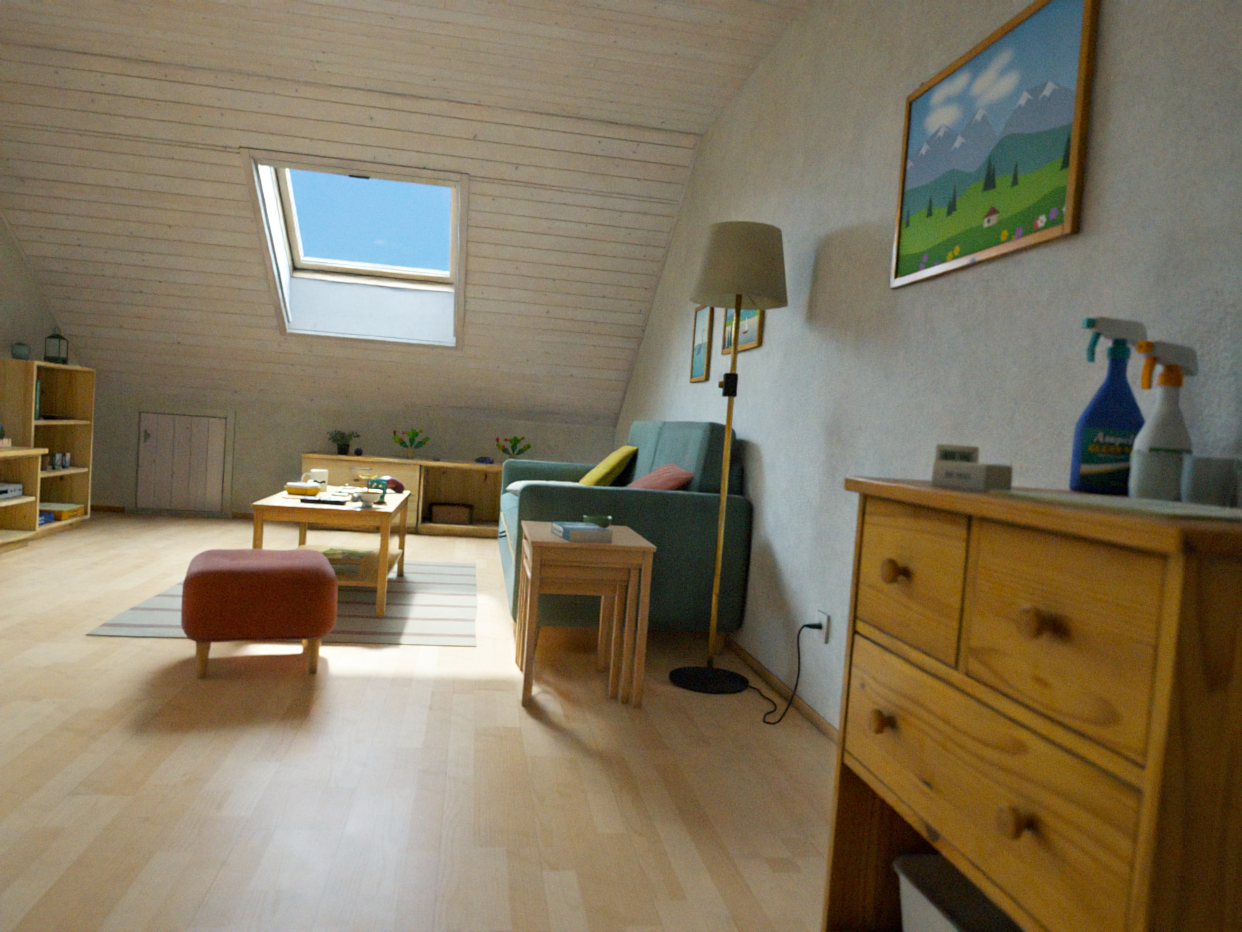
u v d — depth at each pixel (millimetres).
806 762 2272
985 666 973
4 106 4162
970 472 1105
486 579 4540
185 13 3466
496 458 6488
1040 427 1639
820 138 2842
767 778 2145
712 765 2204
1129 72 1464
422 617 3563
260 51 3792
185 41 3740
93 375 5214
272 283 5199
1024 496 976
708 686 2835
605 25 3315
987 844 948
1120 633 776
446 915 1454
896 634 1178
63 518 4961
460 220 4854
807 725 2570
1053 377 1611
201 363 5803
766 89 3446
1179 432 1203
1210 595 715
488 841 1721
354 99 4213
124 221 4777
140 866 1533
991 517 946
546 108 4237
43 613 3199
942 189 2022
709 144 4305
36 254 4948
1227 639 720
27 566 4011
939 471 1145
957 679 1030
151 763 1966
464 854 1662
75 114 4215
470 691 2659
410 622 3461
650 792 2012
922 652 1115
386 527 3476
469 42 3552
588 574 2612
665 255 5146
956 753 1018
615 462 4587
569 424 6556
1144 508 839
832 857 1327
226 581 2555
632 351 5880
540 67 3752
